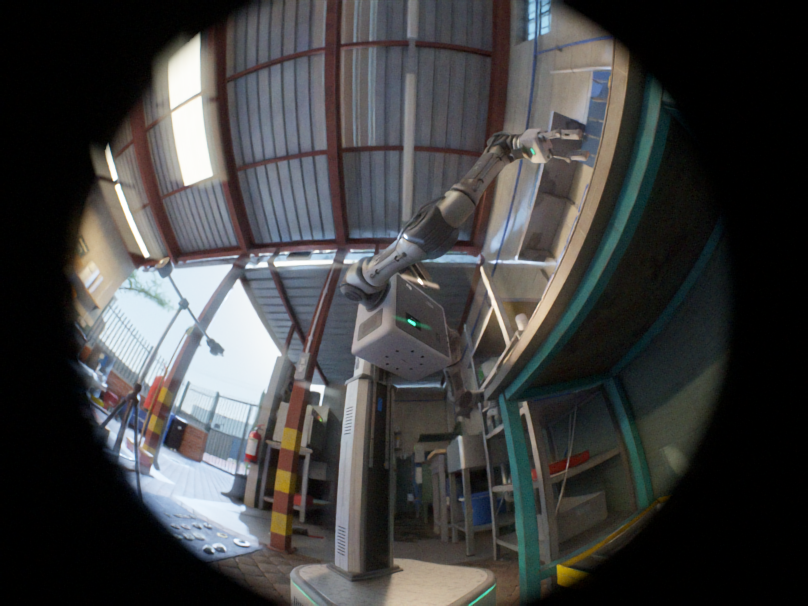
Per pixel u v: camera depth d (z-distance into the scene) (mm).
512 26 957
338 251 2688
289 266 2797
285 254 3118
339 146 2145
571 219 1111
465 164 2397
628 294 414
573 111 825
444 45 1366
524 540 341
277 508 826
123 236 2167
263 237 2996
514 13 819
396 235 3043
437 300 3276
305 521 1472
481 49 1356
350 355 4182
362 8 1056
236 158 2129
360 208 2810
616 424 648
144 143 1375
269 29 1045
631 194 222
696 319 335
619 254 290
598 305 439
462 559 708
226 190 2099
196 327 1748
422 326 749
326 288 2183
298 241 2926
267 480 1835
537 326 491
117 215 1888
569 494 782
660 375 476
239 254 2830
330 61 1323
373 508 448
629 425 537
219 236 2870
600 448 705
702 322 306
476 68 1584
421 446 3313
